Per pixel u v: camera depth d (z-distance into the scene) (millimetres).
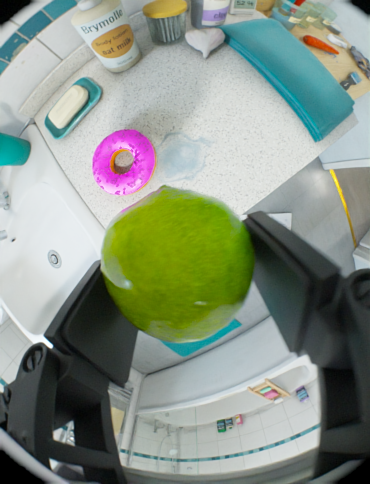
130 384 1346
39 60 101
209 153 251
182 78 214
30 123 223
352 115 214
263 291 54
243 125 238
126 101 223
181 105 229
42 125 220
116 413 873
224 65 205
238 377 993
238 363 1112
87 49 152
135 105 226
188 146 247
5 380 382
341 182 1056
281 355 937
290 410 835
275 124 236
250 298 1302
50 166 246
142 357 1493
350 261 1248
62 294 477
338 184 1059
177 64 204
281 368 840
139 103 225
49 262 450
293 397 940
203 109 231
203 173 260
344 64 193
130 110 228
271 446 578
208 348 1451
